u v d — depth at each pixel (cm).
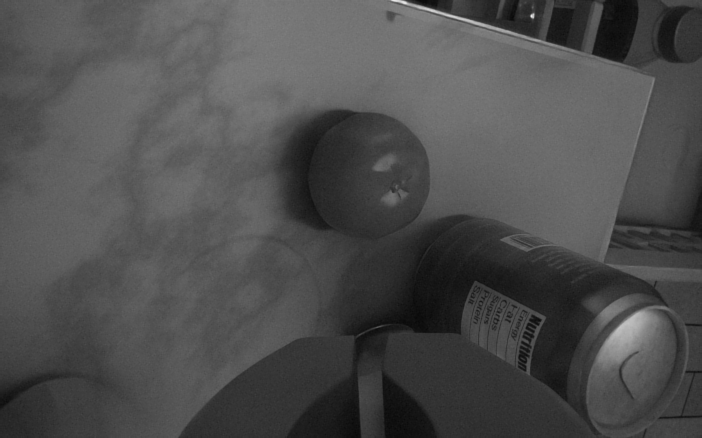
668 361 35.4
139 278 35.3
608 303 33.5
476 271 38.1
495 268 37.5
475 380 15.3
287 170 37.4
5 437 30.9
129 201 34.2
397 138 35.7
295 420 14.1
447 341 17.7
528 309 35.0
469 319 37.6
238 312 37.9
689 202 105.4
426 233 42.0
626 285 34.2
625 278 34.6
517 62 42.1
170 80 33.8
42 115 31.8
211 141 35.3
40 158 32.1
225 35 34.4
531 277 36.0
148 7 32.7
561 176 45.5
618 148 47.1
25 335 33.5
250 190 36.7
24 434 30.2
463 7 81.8
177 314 36.5
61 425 29.8
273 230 37.8
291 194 37.8
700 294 176.3
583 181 46.4
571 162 45.6
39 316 33.6
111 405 31.7
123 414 31.1
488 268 37.8
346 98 37.9
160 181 34.6
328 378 15.8
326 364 16.6
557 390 33.7
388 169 35.4
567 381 33.4
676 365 35.7
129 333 35.7
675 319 34.7
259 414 14.3
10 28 30.5
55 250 33.3
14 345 33.4
